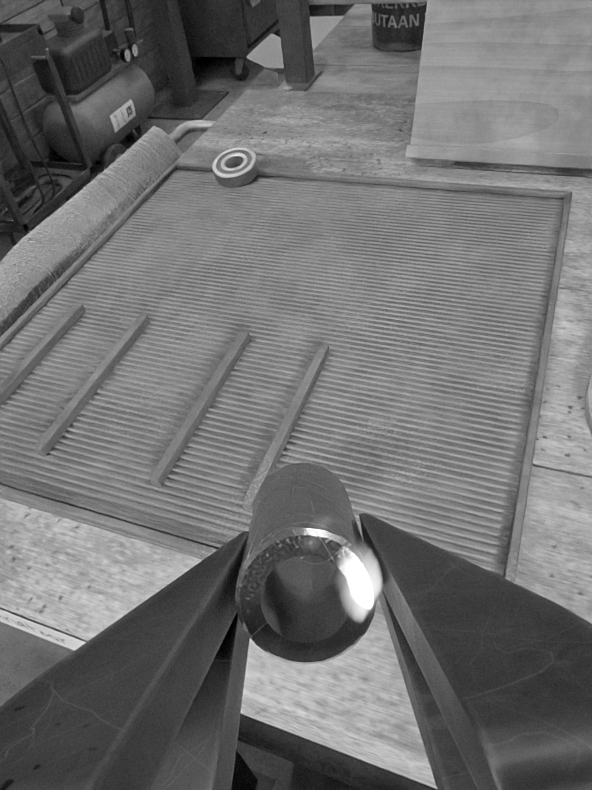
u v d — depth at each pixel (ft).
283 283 1.434
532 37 1.556
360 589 0.335
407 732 0.775
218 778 0.313
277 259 1.504
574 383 1.139
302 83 2.512
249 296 1.415
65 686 0.258
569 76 1.553
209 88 10.212
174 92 9.561
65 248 1.720
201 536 0.996
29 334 1.413
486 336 1.238
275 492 0.427
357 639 0.339
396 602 0.321
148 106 8.529
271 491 0.439
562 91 1.568
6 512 1.081
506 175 1.674
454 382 1.161
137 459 1.118
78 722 0.232
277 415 1.154
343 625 0.337
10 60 6.139
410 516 0.979
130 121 8.229
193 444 1.128
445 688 0.230
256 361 1.266
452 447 1.059
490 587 0.283
